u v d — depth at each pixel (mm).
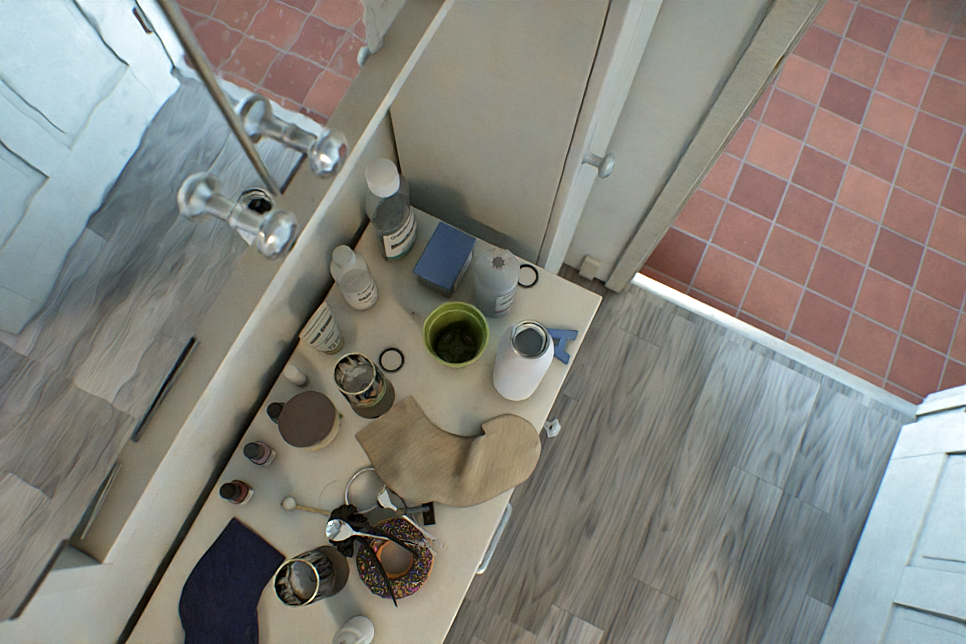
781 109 2077
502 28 648
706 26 946
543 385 959
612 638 1656
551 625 1662
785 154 2034
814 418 1815
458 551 896
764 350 1864
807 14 832
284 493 912
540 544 1713
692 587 1692
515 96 738
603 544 1716
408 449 921
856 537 1731
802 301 1906
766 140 2045
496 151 864
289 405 885
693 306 1892
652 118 1184
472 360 879
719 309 1894
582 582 1691
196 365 512
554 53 646
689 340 1868
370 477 920
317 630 867
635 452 1781
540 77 689
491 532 904
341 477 919
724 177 2008
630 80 1017
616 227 1596
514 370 776
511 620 1664
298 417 876
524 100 737
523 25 631
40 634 684
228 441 936
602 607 1676
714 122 1096
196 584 870
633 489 1755
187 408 503
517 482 921
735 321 1882
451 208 1096
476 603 1673
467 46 699
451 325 961
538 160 835
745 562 1711
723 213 1975
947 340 1883
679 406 1817
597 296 998
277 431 935
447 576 888
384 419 939
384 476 901
